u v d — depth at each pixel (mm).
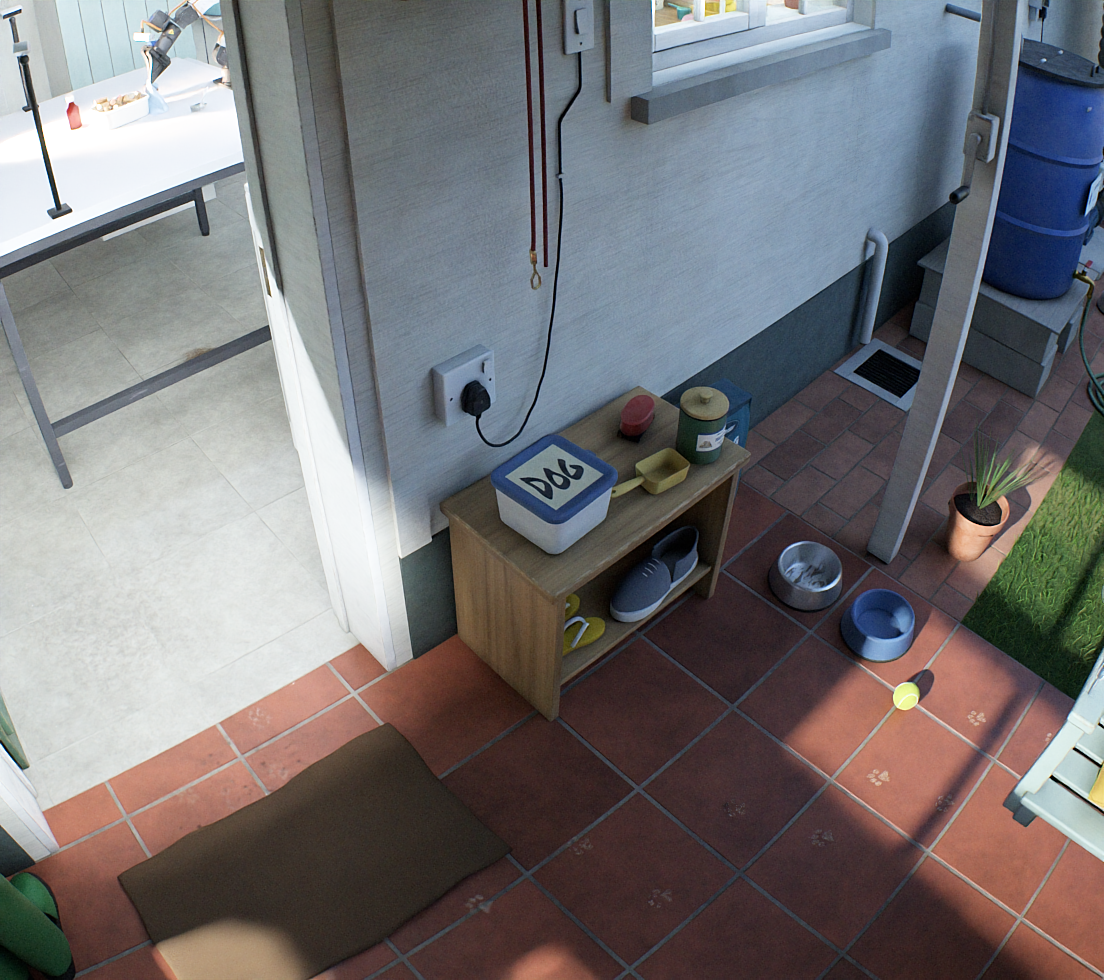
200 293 3518
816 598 1988
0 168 2650
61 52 3488
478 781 1740
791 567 2124
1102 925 1099
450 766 1777
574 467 1700
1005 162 2382
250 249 3793
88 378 3088
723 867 1492
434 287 1582
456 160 1489
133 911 1488
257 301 3427
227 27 1359
